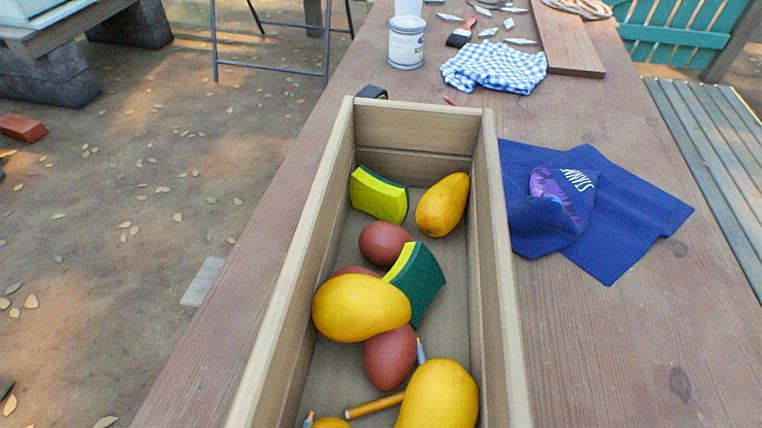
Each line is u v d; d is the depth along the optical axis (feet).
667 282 1.920
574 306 1.808
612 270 1.947
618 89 3.193
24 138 6.340
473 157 1.929
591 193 2.163
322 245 1.461
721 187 6.354
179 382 1.513
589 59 3.402
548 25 3.876
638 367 1.625
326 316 1.299
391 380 1.337
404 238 1.697
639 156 2.598
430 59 3.423
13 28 6.109
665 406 1.524
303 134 2.616
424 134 1.891
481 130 1.771
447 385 1.190
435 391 1.185
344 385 1.426
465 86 3.117
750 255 5.405
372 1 4.607
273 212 2.130
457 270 1.790
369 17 3.996
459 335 1.576
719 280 1.941
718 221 5.840
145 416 1.428
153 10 8.412
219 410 1.451
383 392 1.415
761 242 5.579
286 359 1.135
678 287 1.903
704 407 1.527
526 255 1.966
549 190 2.213
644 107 3.020
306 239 1.250
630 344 1.693
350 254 1.827
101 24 8.557
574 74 3.303
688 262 2.010
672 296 1.867
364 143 1.966
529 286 1.873
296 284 1.158
